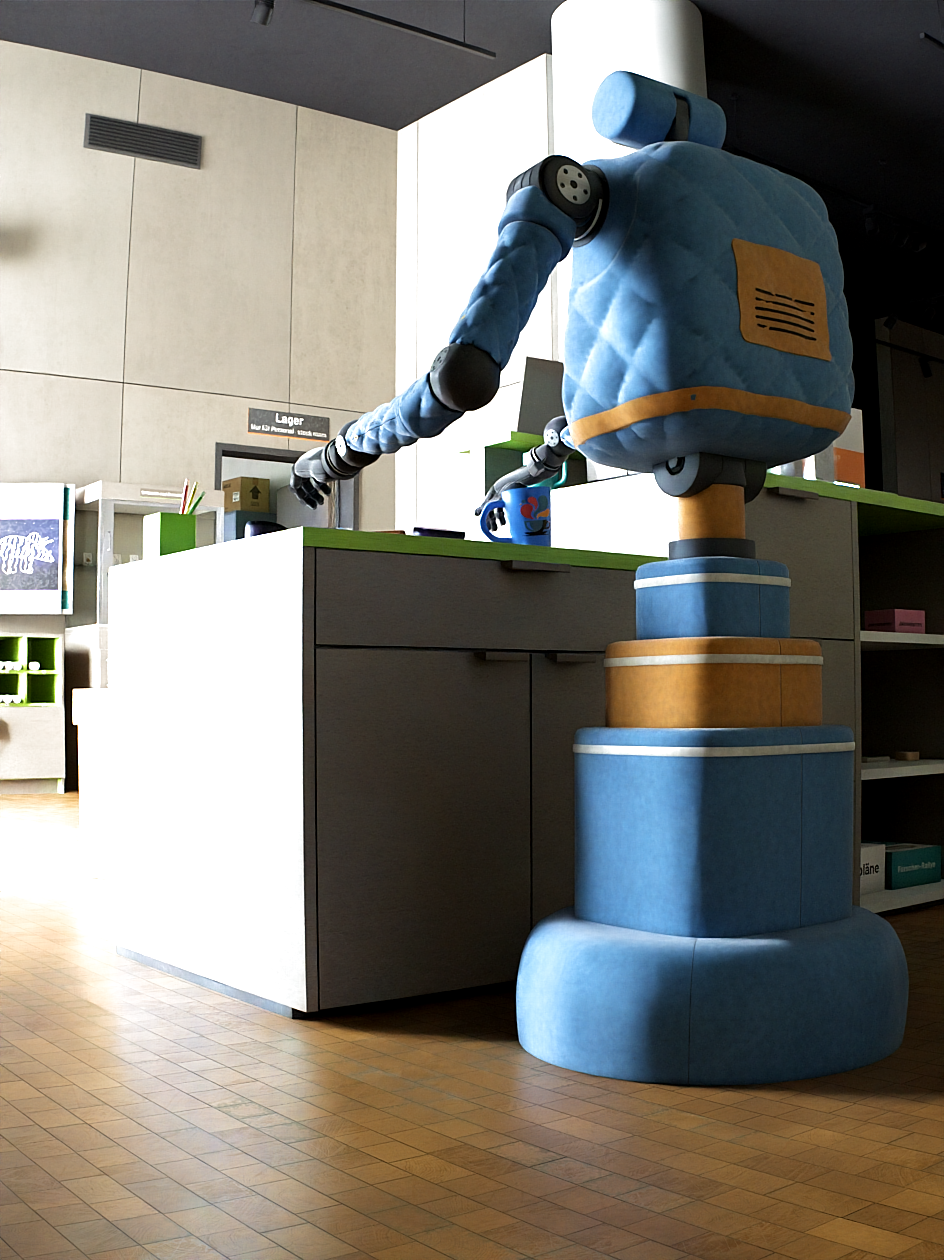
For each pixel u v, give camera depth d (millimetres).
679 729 1875
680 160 1881
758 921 1847
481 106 9035
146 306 8589
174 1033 2043
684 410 1874
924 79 8623
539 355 8531
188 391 8764
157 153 8624
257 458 9244
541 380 3378
